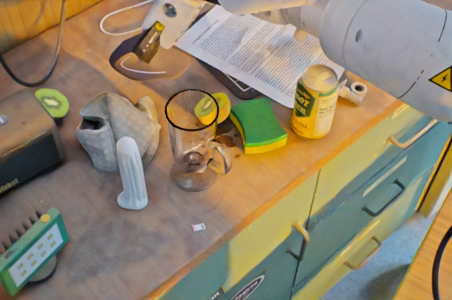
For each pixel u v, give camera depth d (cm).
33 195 99.4
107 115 103.1
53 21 121.3
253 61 116.4
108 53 117.5
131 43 95.3
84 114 102.0
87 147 100.5
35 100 97.2
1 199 98.9
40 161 98.4
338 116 109.6
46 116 95.3
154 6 83.4
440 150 164.1
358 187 136.0
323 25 60.3
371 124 111.0
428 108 53.6
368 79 58.9
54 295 89.8
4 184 96.7
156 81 113.7
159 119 108.6
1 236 95.1
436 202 190.9
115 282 91.1
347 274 191.0
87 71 114.8
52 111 105.3
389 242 197.5
